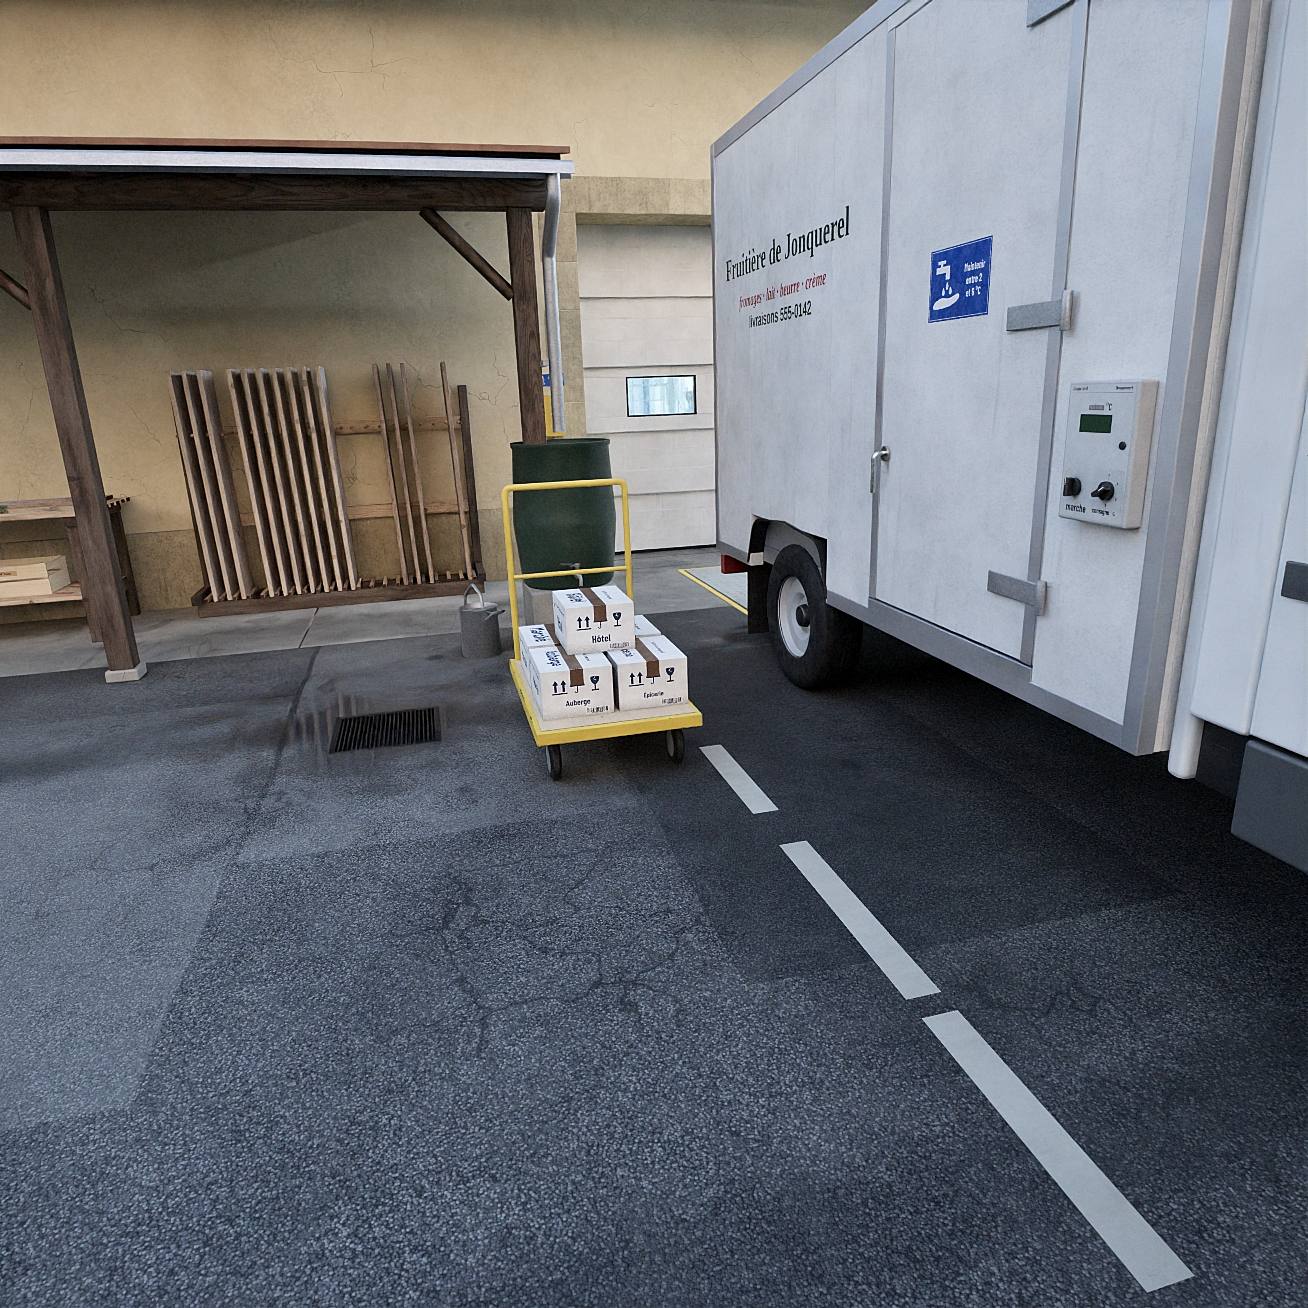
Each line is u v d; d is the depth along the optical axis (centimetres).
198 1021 198.9
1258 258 164.2
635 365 707.6
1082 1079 173.3
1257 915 223.5
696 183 632.6
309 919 237.7
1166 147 175.4
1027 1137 160.3
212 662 483.9
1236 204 169.4
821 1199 149.7
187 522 609.2
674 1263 139.4
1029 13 206.5
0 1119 171.8
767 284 378.5
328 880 257.1
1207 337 175.4
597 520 463.5
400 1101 174.3
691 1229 145.1
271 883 256.4
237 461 606.7
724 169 412.6
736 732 358.2
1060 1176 152.0
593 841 274.6
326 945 226.0
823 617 371.4
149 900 249.3
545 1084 177.6
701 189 634.6
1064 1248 139.0
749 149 381.3
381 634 529.9
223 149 381.3
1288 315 159.7
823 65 308.2
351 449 623.5
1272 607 169.6
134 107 536.1
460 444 641.5
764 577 449.8
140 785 326.9
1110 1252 138.0
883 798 296.2
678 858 262.8
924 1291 133.3
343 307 597.1
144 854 275.5
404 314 608.1
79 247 549.0
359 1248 143.5
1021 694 239.9
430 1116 170.4
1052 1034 185.8
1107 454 193.9
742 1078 177.3
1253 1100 166.0
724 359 440.8
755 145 374.5
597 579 474.7
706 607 567.5
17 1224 148.9
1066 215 204.0
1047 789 298.1
